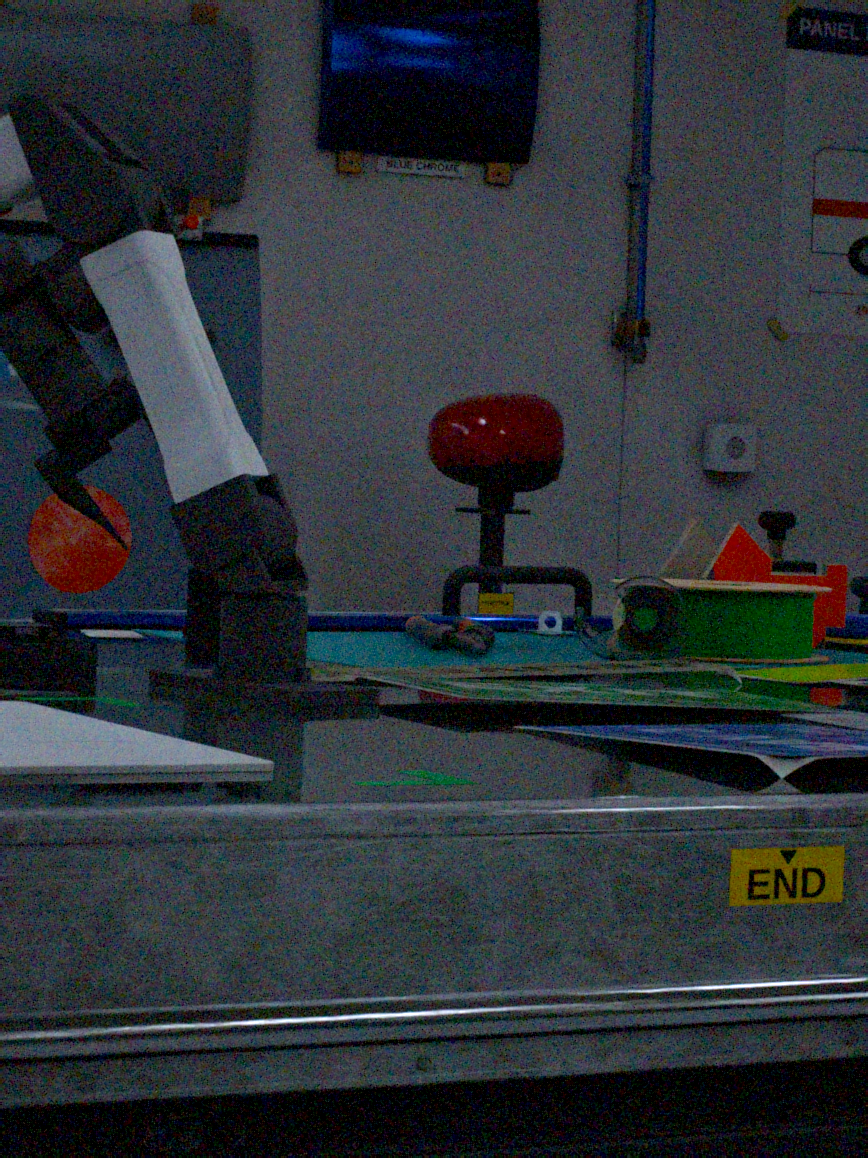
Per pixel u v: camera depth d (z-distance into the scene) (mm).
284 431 5420
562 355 5640
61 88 5166
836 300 5876
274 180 5388
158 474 4861
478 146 5520
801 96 5822
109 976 1577
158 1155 1576
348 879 1630
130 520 4846
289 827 1615
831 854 1754
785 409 5842
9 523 4765
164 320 2373
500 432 5159
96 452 2736
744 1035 1711
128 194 2366
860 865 1763
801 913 1748
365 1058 1615
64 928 1566
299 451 5434
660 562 5746
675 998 1672
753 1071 1812
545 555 5646
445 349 5541
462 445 5149
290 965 1619
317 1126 1694
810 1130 1706
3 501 4758
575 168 5632
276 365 5408
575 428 5658
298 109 5400
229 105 5299
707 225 5752
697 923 1720
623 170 5673
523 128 5546
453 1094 1728
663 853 1709
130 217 2369
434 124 5470
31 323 2700
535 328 5614
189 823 1591
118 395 2667
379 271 5480
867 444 5922
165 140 5254
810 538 5880
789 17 5802
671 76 5705
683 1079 1792
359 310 5468
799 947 1749
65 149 2371
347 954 1632
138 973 1584
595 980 1695
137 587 4863
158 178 2438
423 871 1648
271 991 1615
